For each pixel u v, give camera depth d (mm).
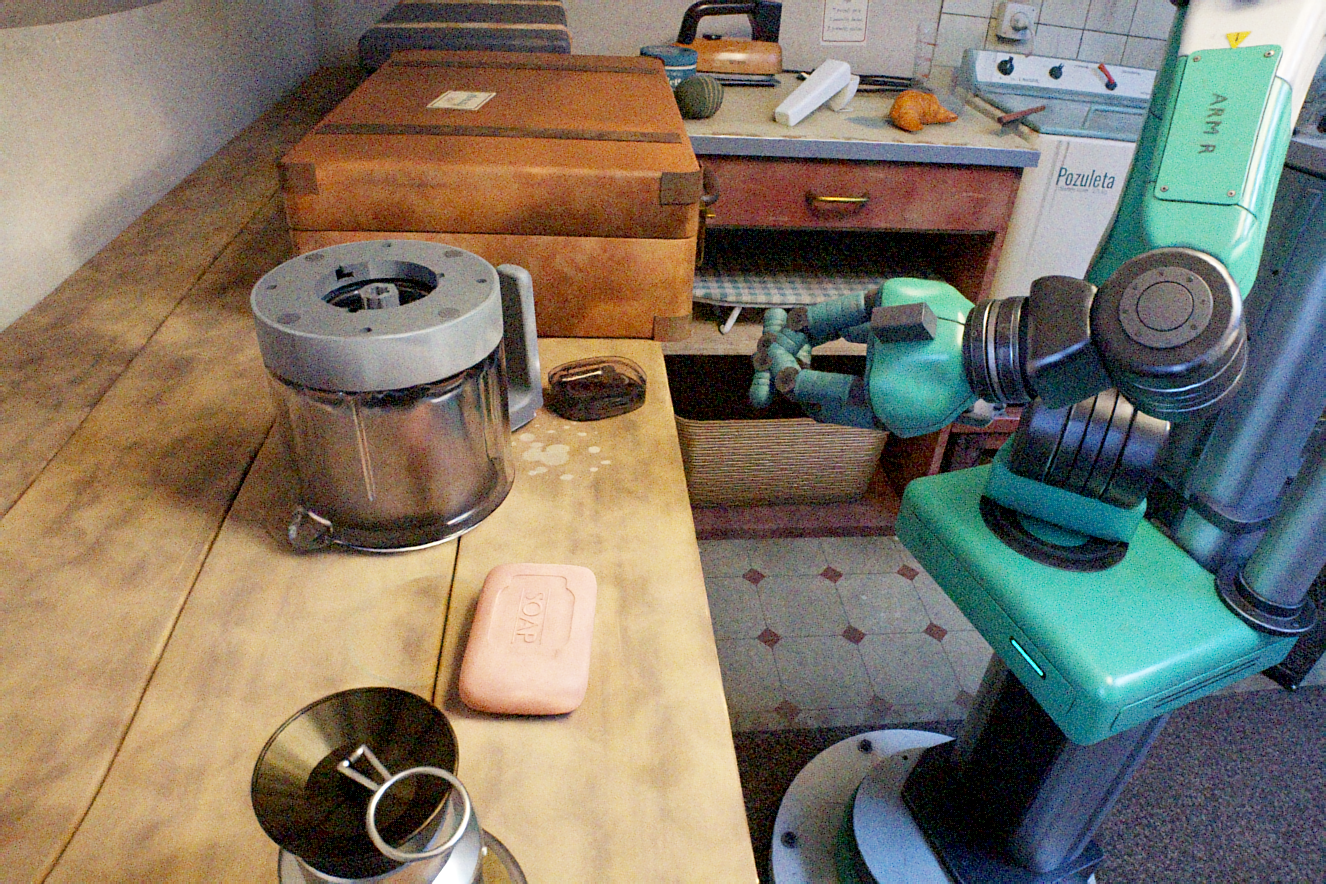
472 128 735
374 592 477
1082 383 450
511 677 402
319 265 490
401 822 232
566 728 410
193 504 529
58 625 436
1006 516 787
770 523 1807
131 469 553
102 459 560
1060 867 1065
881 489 1934
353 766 234
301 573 485
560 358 715
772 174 1331
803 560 1765
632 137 741
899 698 1482
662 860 358
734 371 2024
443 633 465
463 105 808
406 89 857
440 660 442
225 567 485
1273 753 1411
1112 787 964
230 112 1214
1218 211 400
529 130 740
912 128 1353
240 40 1235
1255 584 688
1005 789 1074
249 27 1268
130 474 549
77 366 659
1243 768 1383
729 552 1770
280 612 459
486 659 409
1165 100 542
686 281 726
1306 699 1517
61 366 657
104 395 627
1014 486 778
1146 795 1335
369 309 472
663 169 673
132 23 919
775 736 1404
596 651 452
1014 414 1736
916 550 829
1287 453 705
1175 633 671
